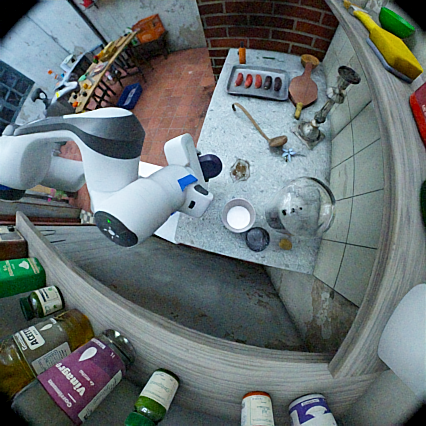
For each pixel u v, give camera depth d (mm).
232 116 565
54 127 111
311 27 318
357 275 260
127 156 169
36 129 101
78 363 89
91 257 633
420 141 71
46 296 168
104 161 152
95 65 1111
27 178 137
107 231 164
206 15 385
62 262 205
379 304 81
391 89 78
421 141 71
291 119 520
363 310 95
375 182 247
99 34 1078
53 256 212
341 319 268
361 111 278
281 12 297
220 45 580
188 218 577
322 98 493
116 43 1027
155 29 1140
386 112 85
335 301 320
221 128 571
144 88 1769
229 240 546
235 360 140
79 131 120
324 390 111
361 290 231
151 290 558
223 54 646
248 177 543
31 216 1047
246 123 553
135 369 166
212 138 576
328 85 467
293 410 102
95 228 1171
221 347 151
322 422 62
